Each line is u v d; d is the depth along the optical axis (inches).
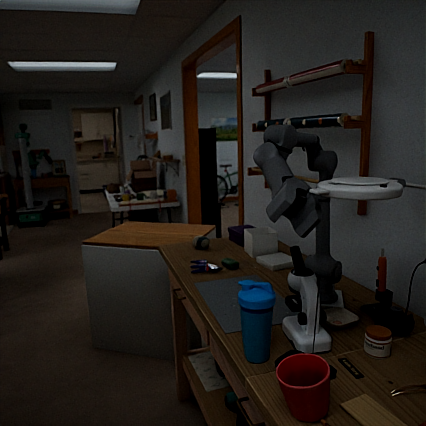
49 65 171.62
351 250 57.48
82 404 82.47
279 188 33.92
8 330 115.79
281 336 41.57
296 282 39.56
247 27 85.29
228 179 329.67
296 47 66.69
